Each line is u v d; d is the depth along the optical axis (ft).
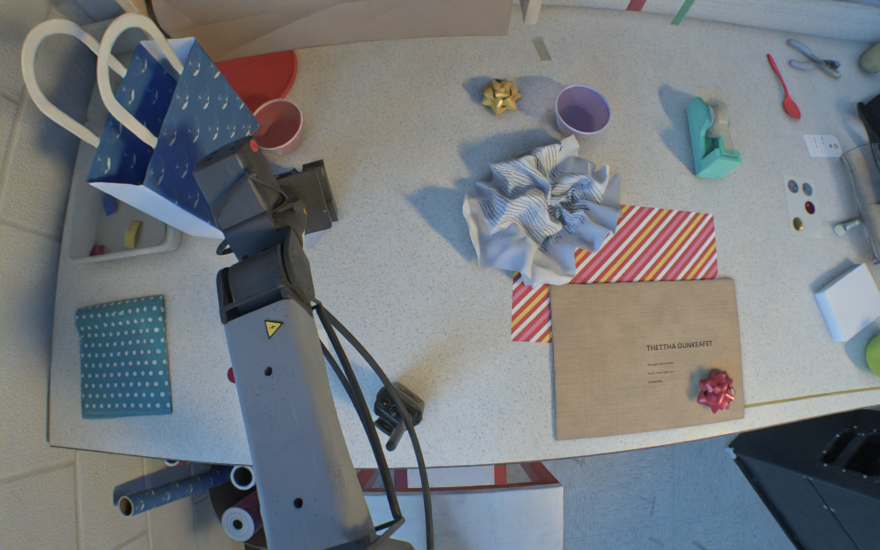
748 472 4.213
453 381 1.859
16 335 1.740
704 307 1.878
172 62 1.258
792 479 3.410
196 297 1.947
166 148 1.340
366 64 2.158
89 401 1.845
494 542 1.850
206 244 1.994
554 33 2.181
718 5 2.070
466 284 1.935
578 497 4.336
